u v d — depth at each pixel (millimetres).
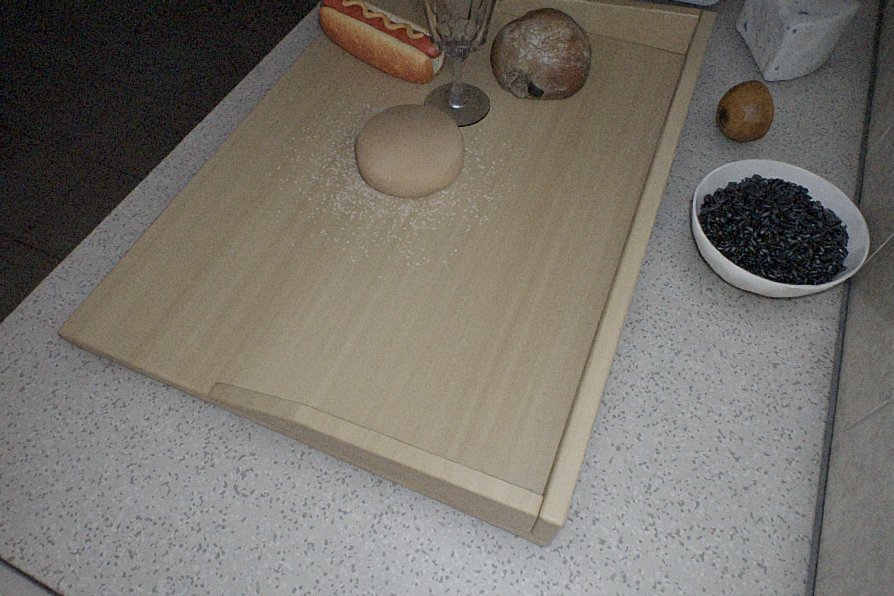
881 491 343
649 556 388
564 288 480
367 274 490
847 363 447
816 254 451
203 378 441
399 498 410
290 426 404
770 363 462
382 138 533
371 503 408
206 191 542
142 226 544
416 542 394
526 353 449
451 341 455
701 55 567
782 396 447
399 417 422
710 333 476
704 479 414
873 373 404
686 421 437
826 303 490
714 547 390
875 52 707
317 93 613
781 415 439
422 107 555
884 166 521
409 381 437
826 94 630
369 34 598
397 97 608
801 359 463
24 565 390
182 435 436
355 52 618
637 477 415
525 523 362
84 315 472
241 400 418
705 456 423
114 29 2237
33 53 2164
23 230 1714
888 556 315
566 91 587
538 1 656
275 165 558
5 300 1584
